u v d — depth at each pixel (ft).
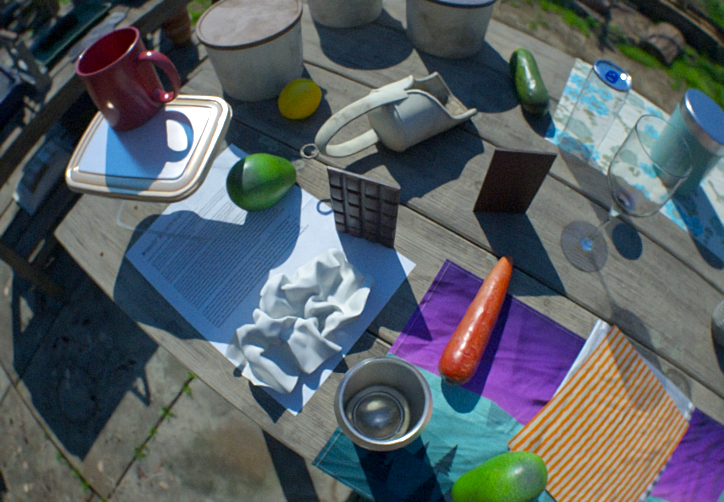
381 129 1.702
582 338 1.423
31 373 3.855
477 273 1.564
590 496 1.134
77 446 3.502
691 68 6.011
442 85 1.903
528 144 1.824
